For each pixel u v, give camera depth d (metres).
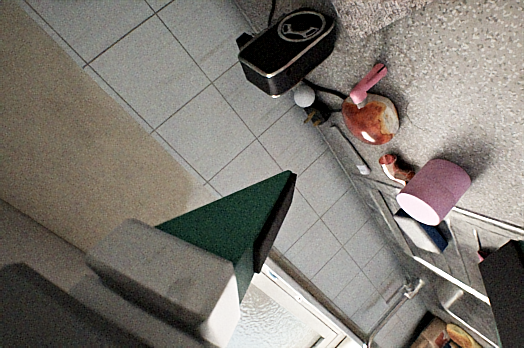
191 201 0.488
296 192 0.575
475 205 0.314
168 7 0.384
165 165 0.451
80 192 0.407
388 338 0.934
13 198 0.370
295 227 0.601
